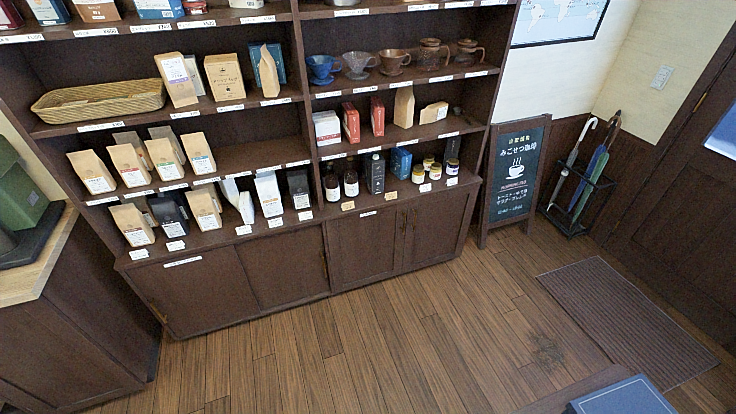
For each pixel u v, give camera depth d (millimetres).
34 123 1033
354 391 1630
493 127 1917
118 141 1240
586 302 2002
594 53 1892
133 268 1378
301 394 1620
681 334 1835
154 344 1762
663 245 1962
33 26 920
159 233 1476
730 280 1689
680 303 1935
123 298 1565
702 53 1590
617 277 2138
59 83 1135
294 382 1663
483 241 2309
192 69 1155
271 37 1272
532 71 1820
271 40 1242
